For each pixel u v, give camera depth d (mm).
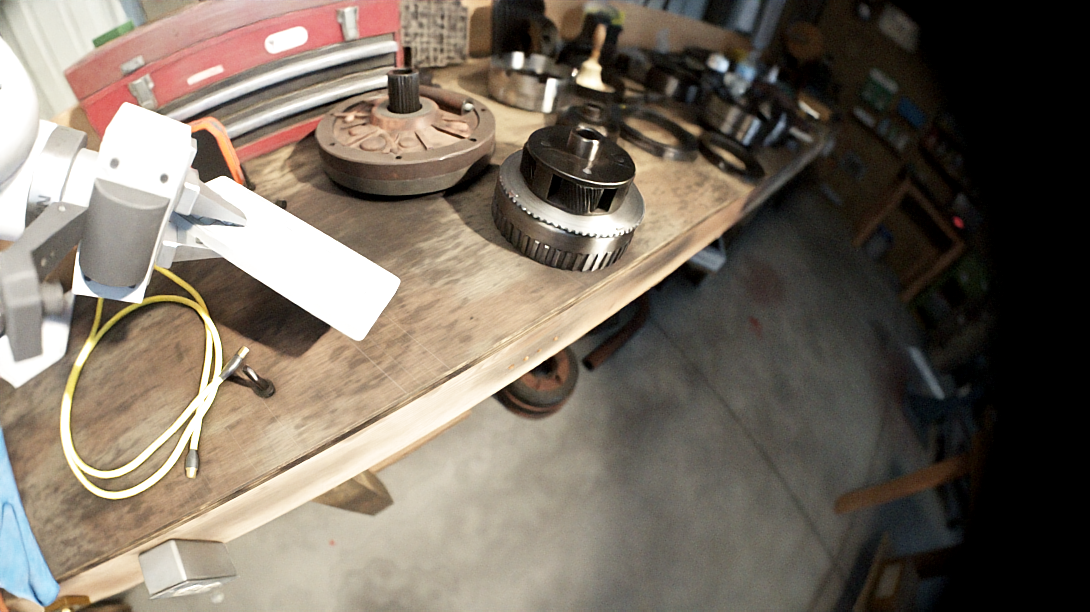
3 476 215
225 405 295
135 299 196
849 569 779
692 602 857
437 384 318
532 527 1038
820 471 1049
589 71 687
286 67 430
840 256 1880
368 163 388
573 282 377
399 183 410
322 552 979
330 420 293
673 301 1532
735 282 1623
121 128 126
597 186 318
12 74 61
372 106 481
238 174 453
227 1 304
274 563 945
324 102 501
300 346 330
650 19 952
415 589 932
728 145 598
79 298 363
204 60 351
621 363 1355
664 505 1053
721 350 1391
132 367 310
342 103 485
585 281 379
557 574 953
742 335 1437
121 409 284
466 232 414
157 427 278
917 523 773
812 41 1243
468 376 355
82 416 274
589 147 324
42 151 102
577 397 1278
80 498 228
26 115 77
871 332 1477
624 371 1336
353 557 978
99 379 300
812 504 977
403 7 588
